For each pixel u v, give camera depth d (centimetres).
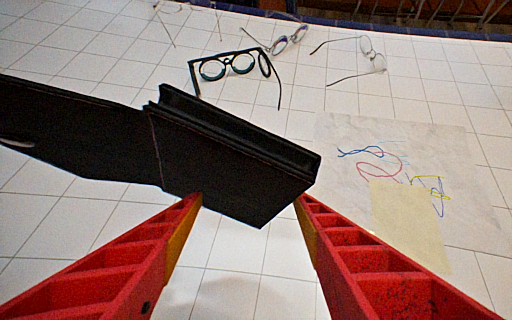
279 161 12.2
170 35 63.4
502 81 62.2
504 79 62.6
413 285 8.5
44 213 38.1
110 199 39.6
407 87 59.1
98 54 57.3
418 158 47.8
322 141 48.3
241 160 12.8
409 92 58.2
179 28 65.3
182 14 68.8
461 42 70.6
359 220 40.1
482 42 71.0
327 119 51.7
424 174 45.9
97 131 13.7
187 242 36.7
